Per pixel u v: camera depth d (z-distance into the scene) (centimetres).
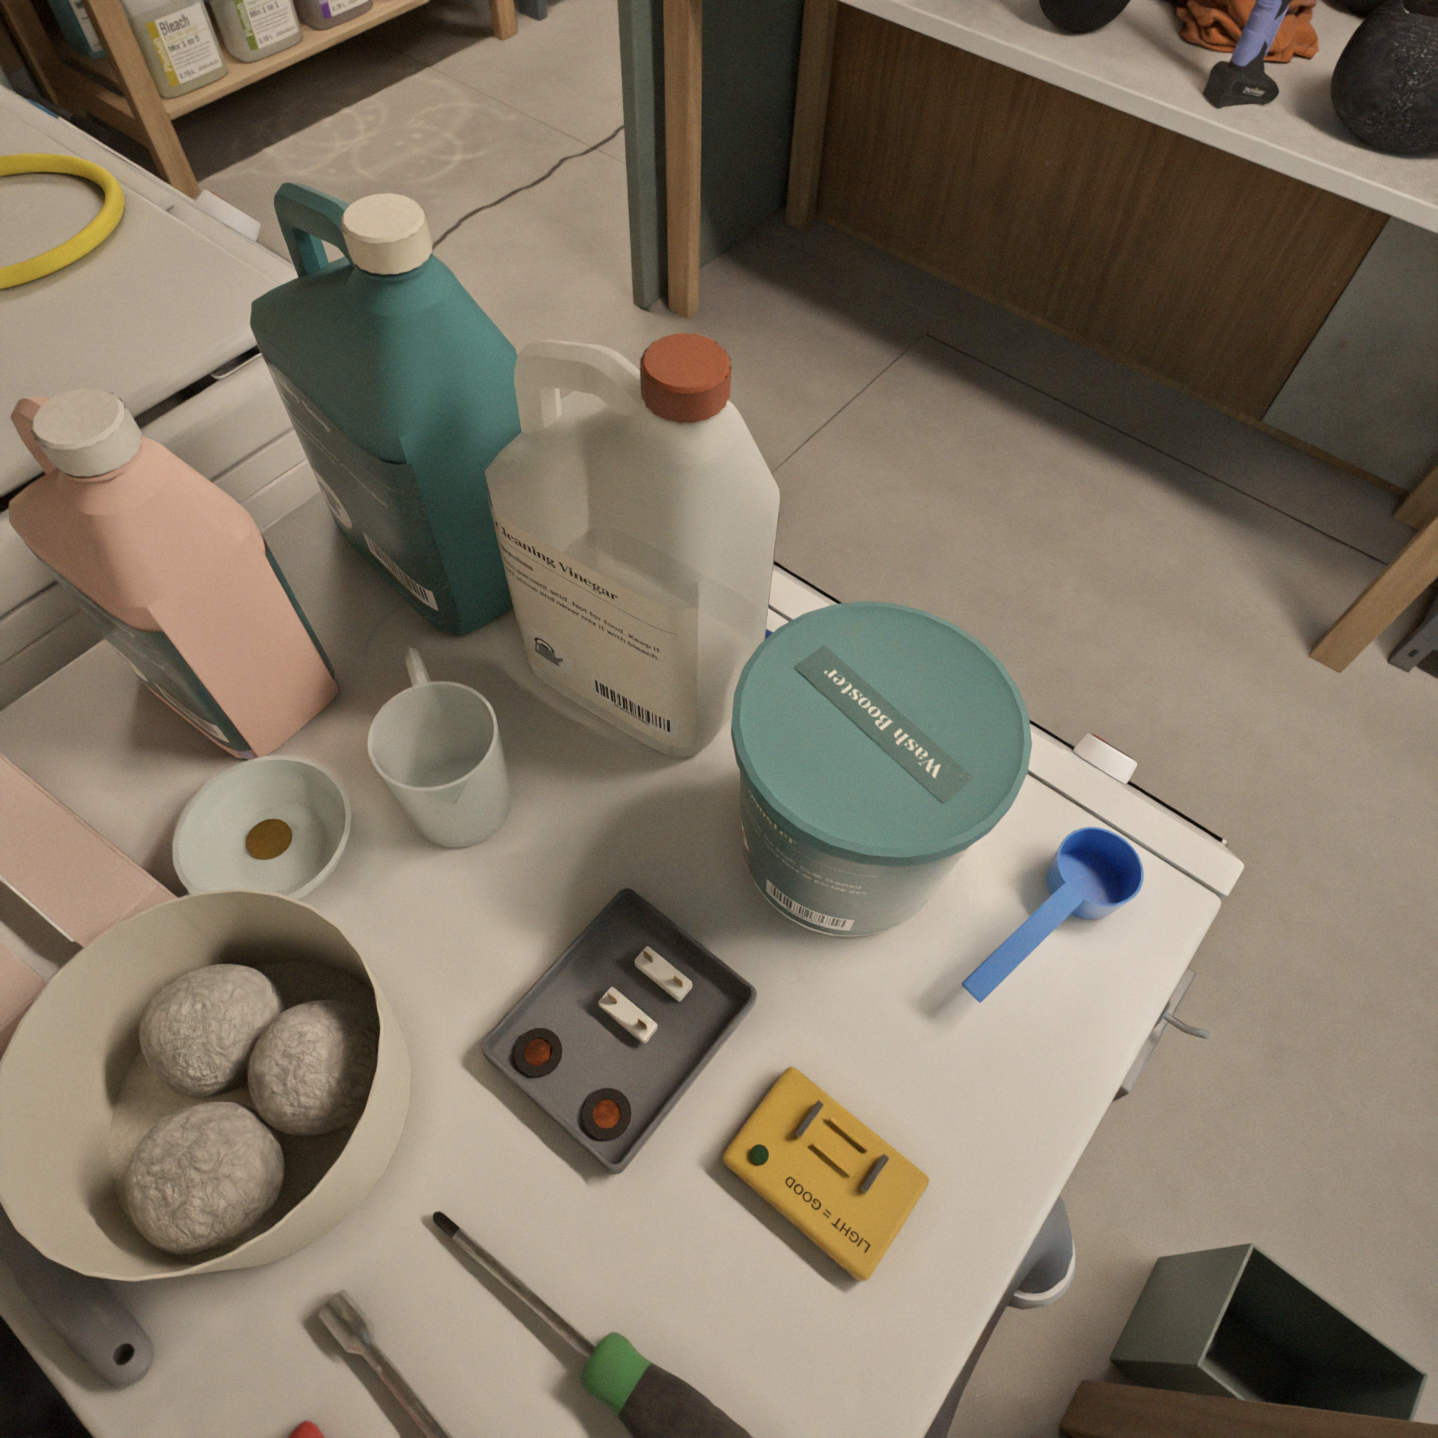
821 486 208.4
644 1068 53.5
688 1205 50.3
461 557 62.4
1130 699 182.1
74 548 49.0
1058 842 61.5
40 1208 43.3
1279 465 215.3
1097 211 211.7
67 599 78.2
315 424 59.5
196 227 92.3
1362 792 173.1
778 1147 50.4
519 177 265.2
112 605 50.1
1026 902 59.4
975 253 236.5
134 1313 47.2
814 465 211.6
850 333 234.9
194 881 55.9
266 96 283.0
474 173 265.6
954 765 47.7
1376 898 162.7
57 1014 47.2
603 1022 54.7
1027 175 216.2
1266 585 197.4
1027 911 59.1
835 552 198.9
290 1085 46.6
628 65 192.4
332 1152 50.8
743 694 49.3
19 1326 46.9
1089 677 184.4
